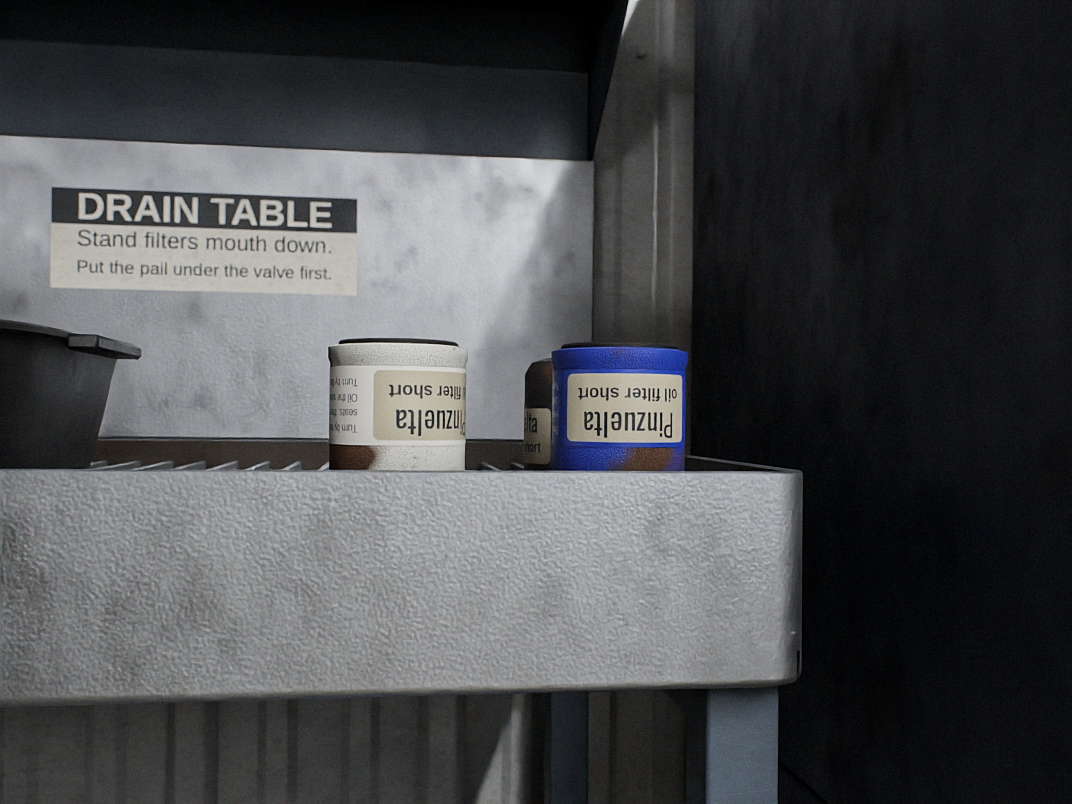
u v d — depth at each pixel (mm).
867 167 731
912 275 666
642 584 528
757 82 951
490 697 1169
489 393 1109
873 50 724
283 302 1081
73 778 1110
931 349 642
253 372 1076
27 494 489
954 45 621
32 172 1049
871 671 716
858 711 735
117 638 494
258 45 1085
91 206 1055
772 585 537
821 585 799
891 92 697
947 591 621
